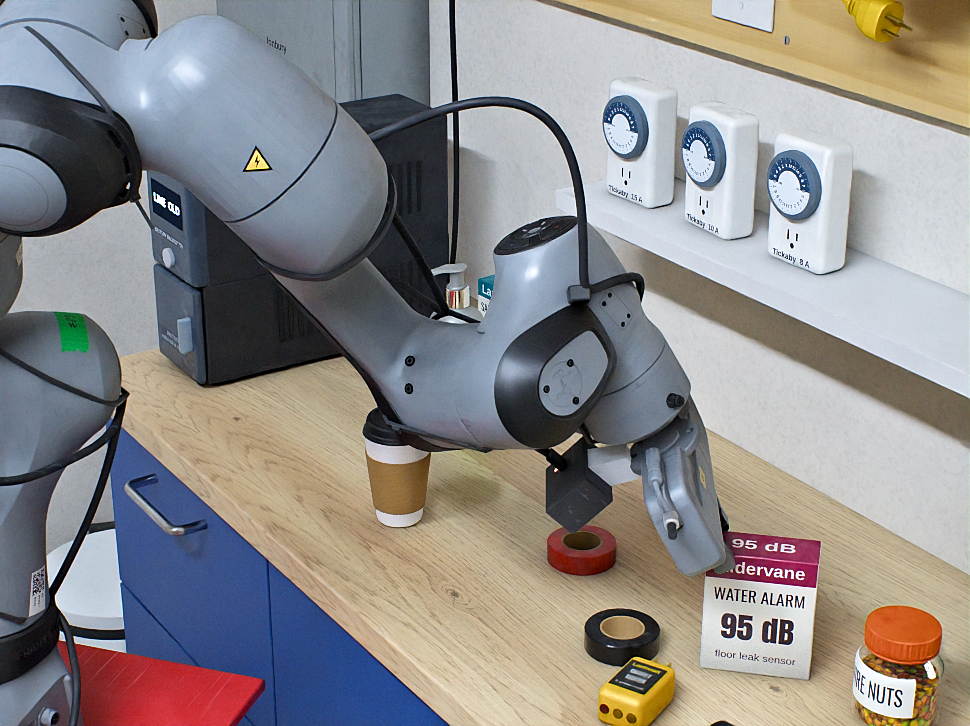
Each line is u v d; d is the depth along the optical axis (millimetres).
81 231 2603
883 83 1578
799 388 1790
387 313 1352
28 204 1107
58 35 1136
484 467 1844
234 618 1909
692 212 1730
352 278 1320
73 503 2746
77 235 2601
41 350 1379
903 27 1471
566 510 1428
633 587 1624
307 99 1162
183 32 1138
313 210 1169
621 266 1362
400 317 1363
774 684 1481
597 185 1855
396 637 1547
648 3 1829
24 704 1452
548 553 1660
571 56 1992
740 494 1789
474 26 2144
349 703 1704
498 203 2186
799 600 1458
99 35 1151
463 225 2266
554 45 2015
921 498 1678
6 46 1129
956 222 1566
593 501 1423
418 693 1516
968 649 1530
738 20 1712
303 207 1167
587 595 1611
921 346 1465
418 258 1378
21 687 1453
